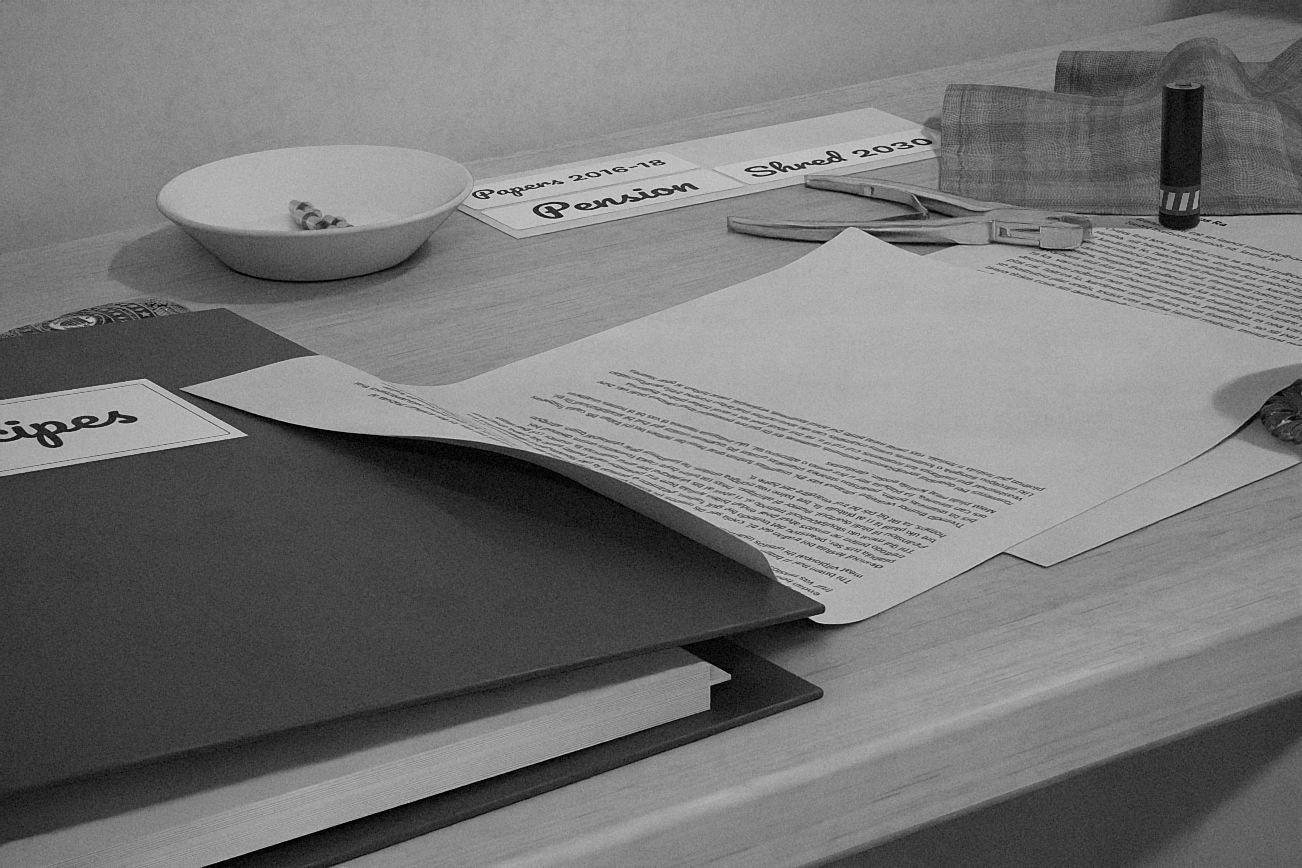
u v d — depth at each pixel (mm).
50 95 1128
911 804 740
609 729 727
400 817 696
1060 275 1051
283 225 1107
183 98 1157
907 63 1340
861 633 787
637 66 1264
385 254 1065
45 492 800
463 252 1098
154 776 686
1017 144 1187
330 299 1053
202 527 779
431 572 755
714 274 1066
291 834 682
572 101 1252
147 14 1140
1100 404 932
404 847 688
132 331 941
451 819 696
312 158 1137
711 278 1062
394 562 761
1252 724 878
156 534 773
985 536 840
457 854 685
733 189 1160
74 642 704
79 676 685
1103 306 1017
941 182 1155
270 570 752
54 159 1136
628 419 933
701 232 1112
